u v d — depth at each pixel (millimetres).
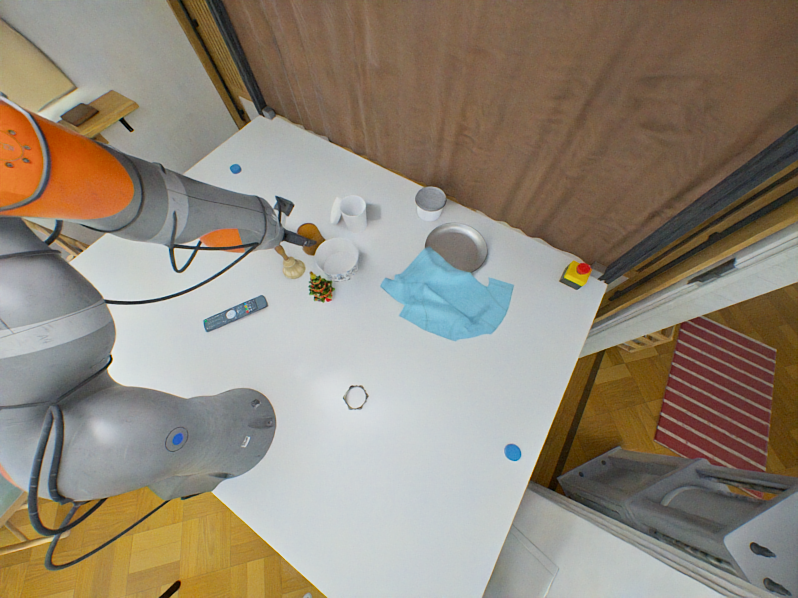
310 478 742
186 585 1349
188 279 972
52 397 370
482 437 781
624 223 817
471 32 653
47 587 1344
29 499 345
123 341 885
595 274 965
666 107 577
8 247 324
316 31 869
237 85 1534
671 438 1599
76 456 372
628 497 1086
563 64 609
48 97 1069
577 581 613
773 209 706
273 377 843
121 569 1371
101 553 1395
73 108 1152
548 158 786
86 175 318
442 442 776
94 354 375
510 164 860
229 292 953
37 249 346
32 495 345
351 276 961
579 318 920
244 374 847
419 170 1101
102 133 1277
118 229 398
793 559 726
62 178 296
